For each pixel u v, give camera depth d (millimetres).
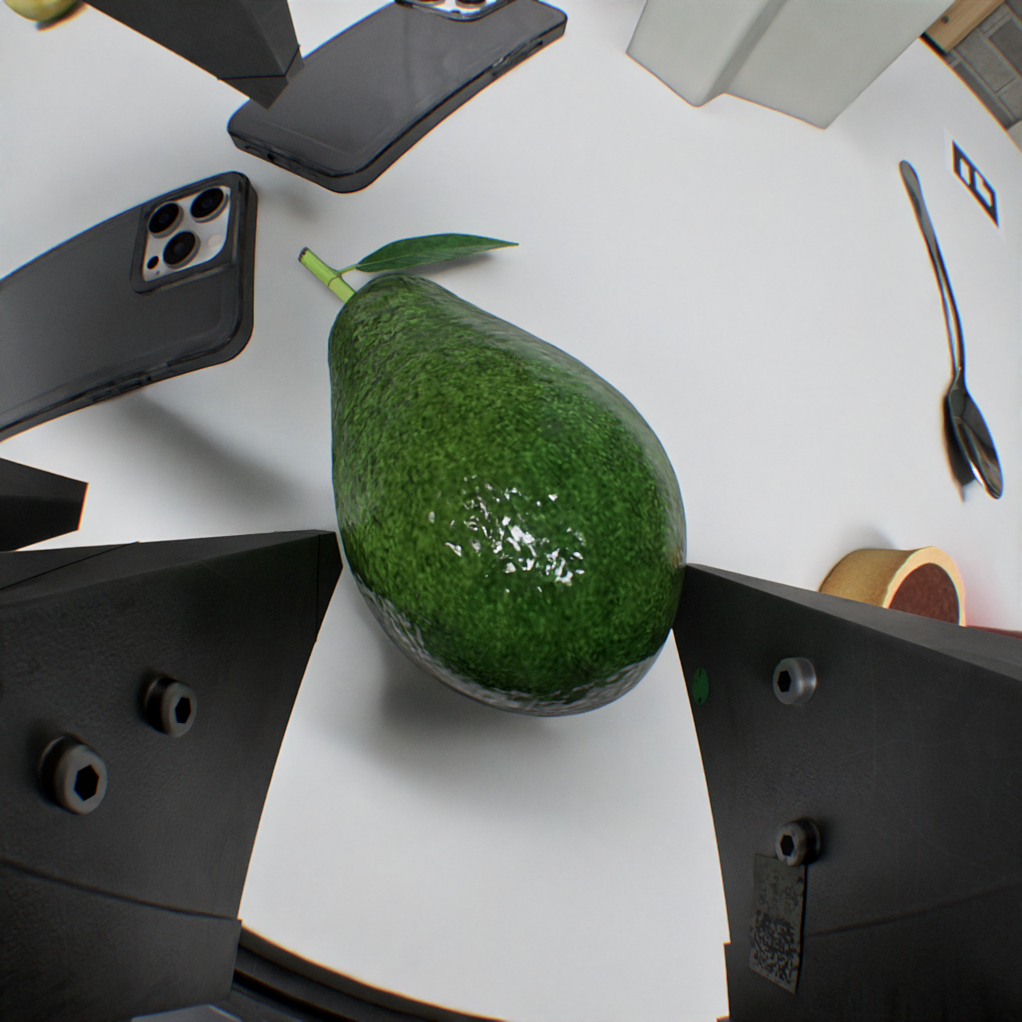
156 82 120
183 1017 76
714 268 147
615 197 143
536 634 67
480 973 135
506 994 136
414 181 135
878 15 77
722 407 146
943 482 161
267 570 62
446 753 135
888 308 158
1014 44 230
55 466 119
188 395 127
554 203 140
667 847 143
